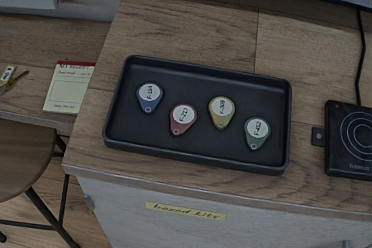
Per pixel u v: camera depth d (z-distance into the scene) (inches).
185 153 16.64
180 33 21.12
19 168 32.02
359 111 18.24
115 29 21.17
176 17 21.72
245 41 20.98
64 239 43.01
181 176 17.06
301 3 22.77
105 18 30.18
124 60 20.10
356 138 17.48
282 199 16.62
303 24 21.86
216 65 20.09
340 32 21.72
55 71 27.48
